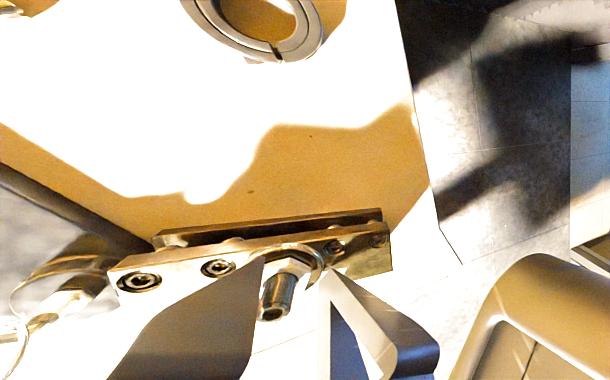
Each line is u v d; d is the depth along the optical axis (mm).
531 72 1132
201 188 132
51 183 107
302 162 154
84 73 106
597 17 941
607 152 1617
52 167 106
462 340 1278
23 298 99
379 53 163
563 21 970
